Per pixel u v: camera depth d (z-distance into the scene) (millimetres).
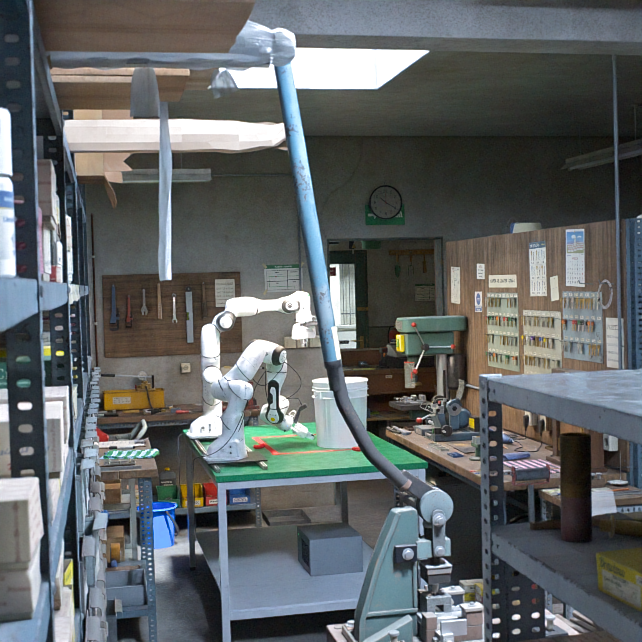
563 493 1634
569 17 4085
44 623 1037
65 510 1602
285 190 8147
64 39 1411
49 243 1542
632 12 4138
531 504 4280
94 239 7869
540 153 8559
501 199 8503
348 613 5580
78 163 3116
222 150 2649
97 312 7889
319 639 5184
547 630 2370
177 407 7532
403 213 8340
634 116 7593
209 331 6051
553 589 1476
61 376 2088
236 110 6877
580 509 1620
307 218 2373
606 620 1318
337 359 2397
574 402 1391
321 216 8210
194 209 8011
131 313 7894
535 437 5516
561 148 8594
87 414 3028
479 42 4091
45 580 1131
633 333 4552
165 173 2020
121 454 5378
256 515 7583
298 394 8216
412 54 5491
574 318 5006
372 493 8723
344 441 5621
